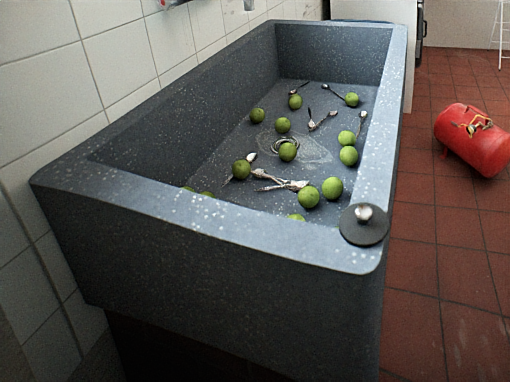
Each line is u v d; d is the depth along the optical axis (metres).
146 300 0.422
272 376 0.440
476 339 0.805
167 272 0.377
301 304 0.319
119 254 0.396
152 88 0.640
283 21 1.168
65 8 0.445
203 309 0.386
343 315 0.306
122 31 0.557
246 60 0.959
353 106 0.999
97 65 0.504
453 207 1.248
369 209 0.322
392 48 0.871
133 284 0.416
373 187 0.389
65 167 0.414
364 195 0.376
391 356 0.776
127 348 0.546
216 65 0.801
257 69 1.034
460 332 0.819
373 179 0.403
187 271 0.362
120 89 0.554
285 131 0.855
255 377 0.456
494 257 1.013
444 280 0.950
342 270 0.278
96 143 0.466
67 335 0.485
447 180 1.409
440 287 0.929
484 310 0.864
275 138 0.852
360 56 1.111
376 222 0.325
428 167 1.508
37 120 0.415
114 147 0.484
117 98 0.547
